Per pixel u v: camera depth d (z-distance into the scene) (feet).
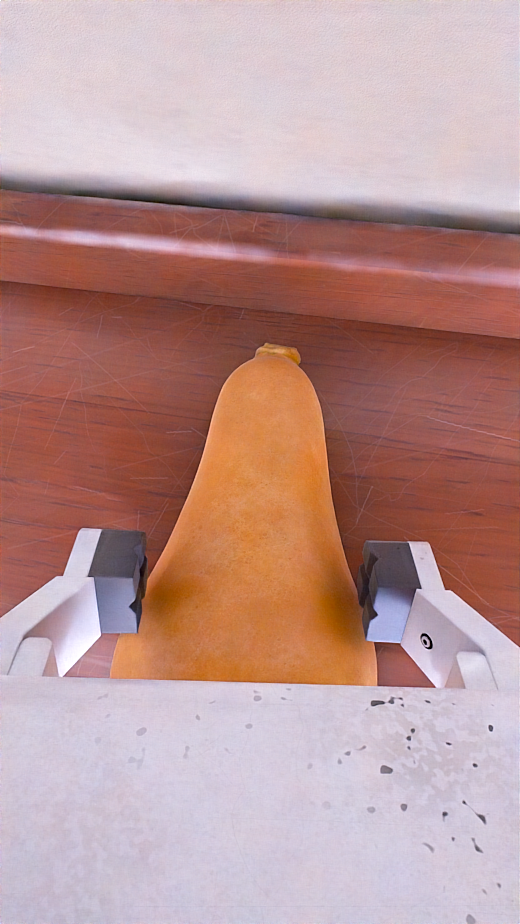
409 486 0.642
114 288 0.683
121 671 0.483
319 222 0.531
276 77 0.406
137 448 0.692
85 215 0.564
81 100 0.465
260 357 0.612
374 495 0.647
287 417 0.558
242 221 0.540
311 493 0.534
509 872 0.267
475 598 0.622
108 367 0.706
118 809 0.278
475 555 0.626
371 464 0.650
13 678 0.332
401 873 0.264
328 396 0.664
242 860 0.265
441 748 0.311
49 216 0.570
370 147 0.463
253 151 0.494
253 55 0.389
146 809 0.279
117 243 0.562
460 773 0.301
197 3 0.356
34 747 0.298
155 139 0.500
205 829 0.274
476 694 0.341
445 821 0.283
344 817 0.281
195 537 0.509
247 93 0.426
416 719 0.323
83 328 0.715
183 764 0.296
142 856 0.263
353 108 0.423
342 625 0.476
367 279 0.541
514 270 0.501
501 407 0.635
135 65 0.417
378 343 0.661
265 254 0.537
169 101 0.449
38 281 0.704
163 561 0.520
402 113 0.420
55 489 0.702
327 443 0.659
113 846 0.266
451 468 0.637
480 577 0.623
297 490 0.526
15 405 0.720
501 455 0.631
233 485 0.525
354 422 0.657
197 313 0.695
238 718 0.317
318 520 0.524
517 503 0.624
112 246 0.567
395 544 0.478
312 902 0.254
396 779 0.297
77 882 0.254
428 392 0.648
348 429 0.657
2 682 0.328
